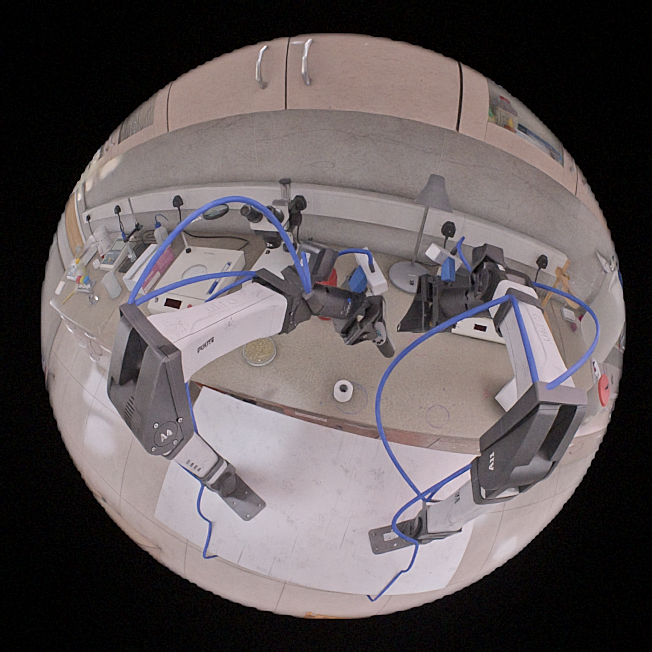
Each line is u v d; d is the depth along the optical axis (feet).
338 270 3.205
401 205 2.709
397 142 2.277
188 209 3.440
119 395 0.710
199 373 2.372
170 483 1.623
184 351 0.768
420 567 1.288
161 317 0.810
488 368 2.471
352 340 1.748
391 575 1.266
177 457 0.954
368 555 1.403
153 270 2.990
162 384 0.672
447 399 2.287
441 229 2.769
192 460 1.074
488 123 1.102
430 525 1.111
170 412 0.741
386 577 1.257
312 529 1.537
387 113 1.291
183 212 3.495
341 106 1.311
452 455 1.865
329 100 1.285
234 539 1.424
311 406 2.245
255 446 1.901
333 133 2.341
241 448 1.882
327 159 2.604
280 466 1.821
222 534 1.435
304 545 1.452
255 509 1.577
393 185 2.689
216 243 3.521
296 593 2.847
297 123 2.296
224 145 2.583
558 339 2.698
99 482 3.411
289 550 1.417
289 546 1.439
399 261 3.344
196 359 0.862
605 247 1.922
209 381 2.332
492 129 1.126
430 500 1.285
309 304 1.327
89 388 4.965
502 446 0.710
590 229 1.965
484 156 2.078
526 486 0.685
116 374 0.713
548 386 0.578
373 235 3.272
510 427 0.678
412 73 0.979
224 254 3.057
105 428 4.436
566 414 0.605
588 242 2.140
